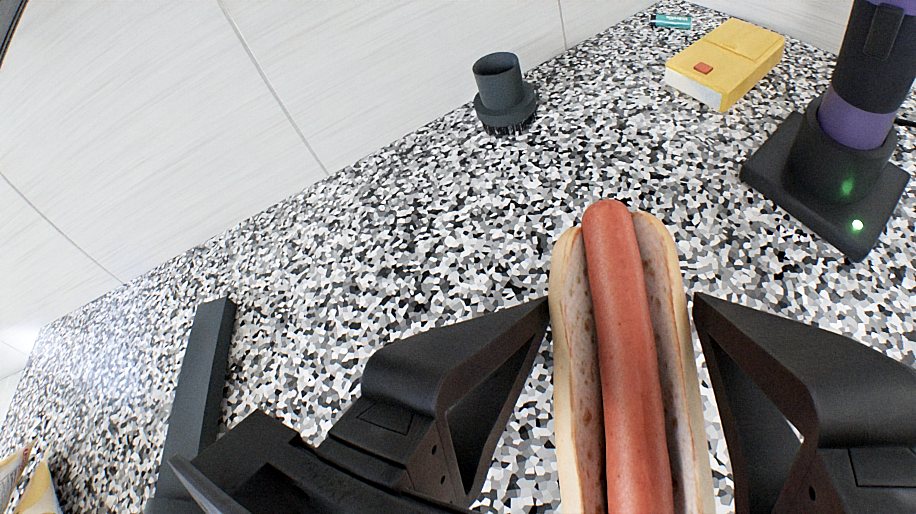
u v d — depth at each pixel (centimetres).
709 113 25.2
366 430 5.9
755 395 5.7
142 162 28.6
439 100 37.1
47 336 29.3
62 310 31.5
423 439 5.5
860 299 10.9
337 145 35.4
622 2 39.7
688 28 34.3
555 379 10.0
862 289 11.1
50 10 19.9
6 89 20.4
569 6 37.3
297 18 28.4
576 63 37.0
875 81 10.4
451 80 36.5
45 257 27.9
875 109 10.8
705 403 11.8
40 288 29.1
